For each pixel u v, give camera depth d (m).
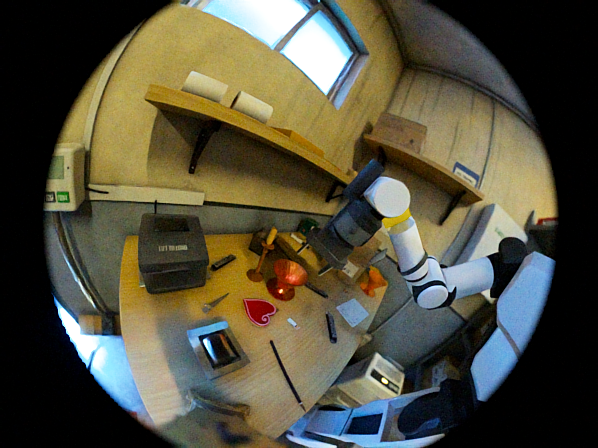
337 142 0.741
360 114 0.716
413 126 0.575
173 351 0.151
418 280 0.265
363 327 0.435
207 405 0.082
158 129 0.231
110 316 0.212
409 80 0.665
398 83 0.735
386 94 0.745
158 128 0.229
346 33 0.333
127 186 0.227
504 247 0.136
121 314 0.123
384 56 0.486
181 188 0.375
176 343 0.169
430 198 0.724
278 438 0.213
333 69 0.496
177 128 0.269
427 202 0.738
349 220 0.282
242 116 0.228
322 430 0.154
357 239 0.287
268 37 0.272
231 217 0.577
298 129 0.544
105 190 0.170
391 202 0.219
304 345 0.309
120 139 0.157
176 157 0.314
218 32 0.137
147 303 0.192
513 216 0.293
